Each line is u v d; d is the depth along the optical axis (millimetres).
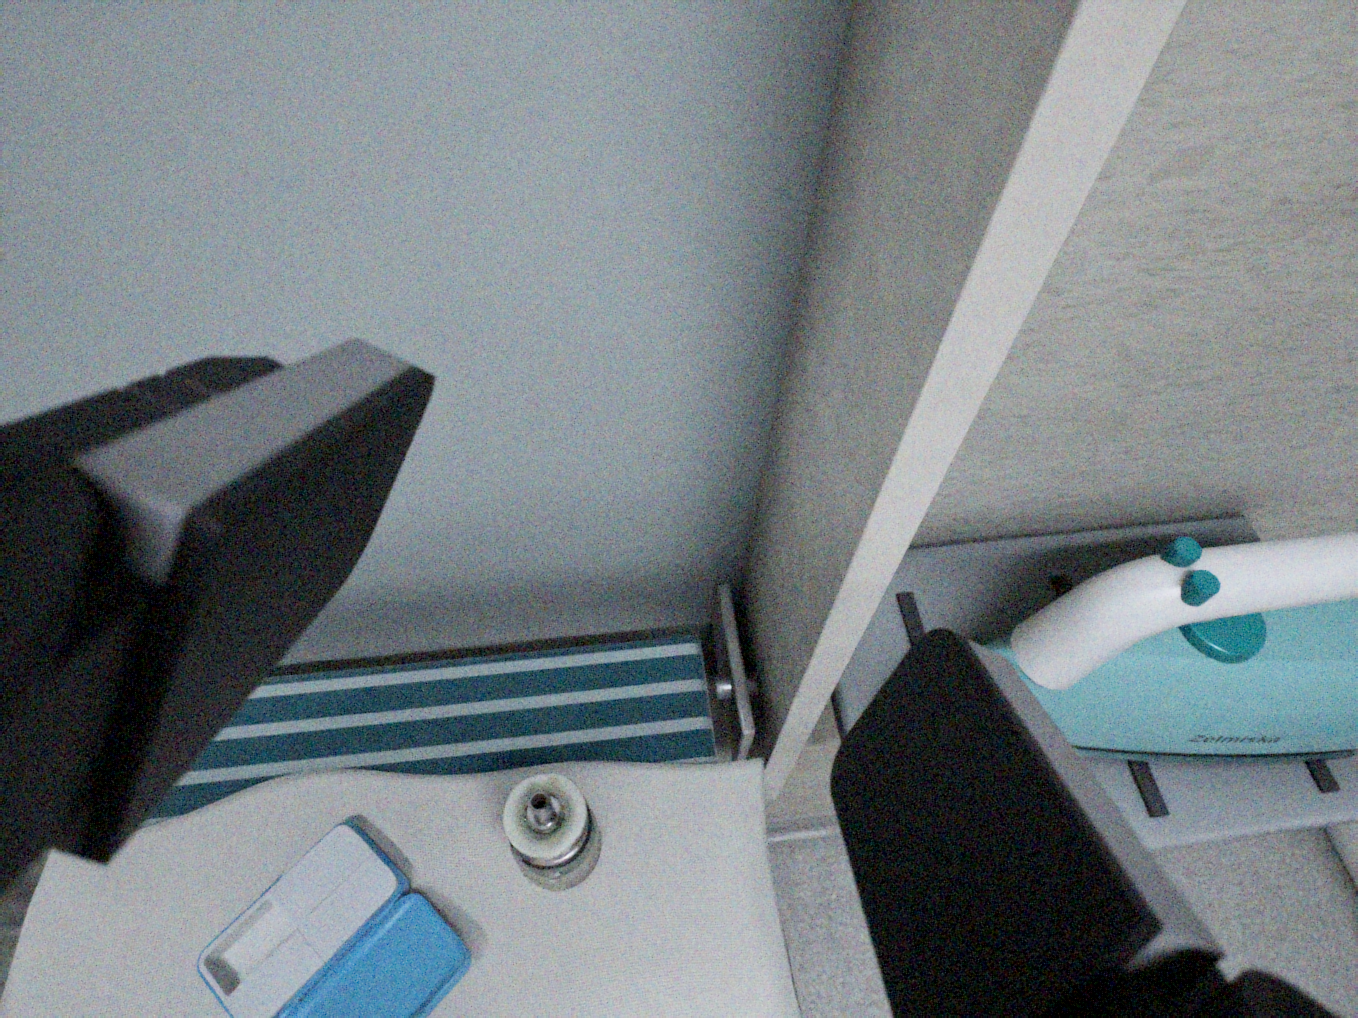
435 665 438
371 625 475
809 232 271
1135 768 417
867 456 233
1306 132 274
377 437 56
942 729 70
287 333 281
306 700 423
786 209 264
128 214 234
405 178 237
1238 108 263
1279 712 379
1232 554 326
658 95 226
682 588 486
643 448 364
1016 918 53
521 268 271
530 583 457
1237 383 396
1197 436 433
